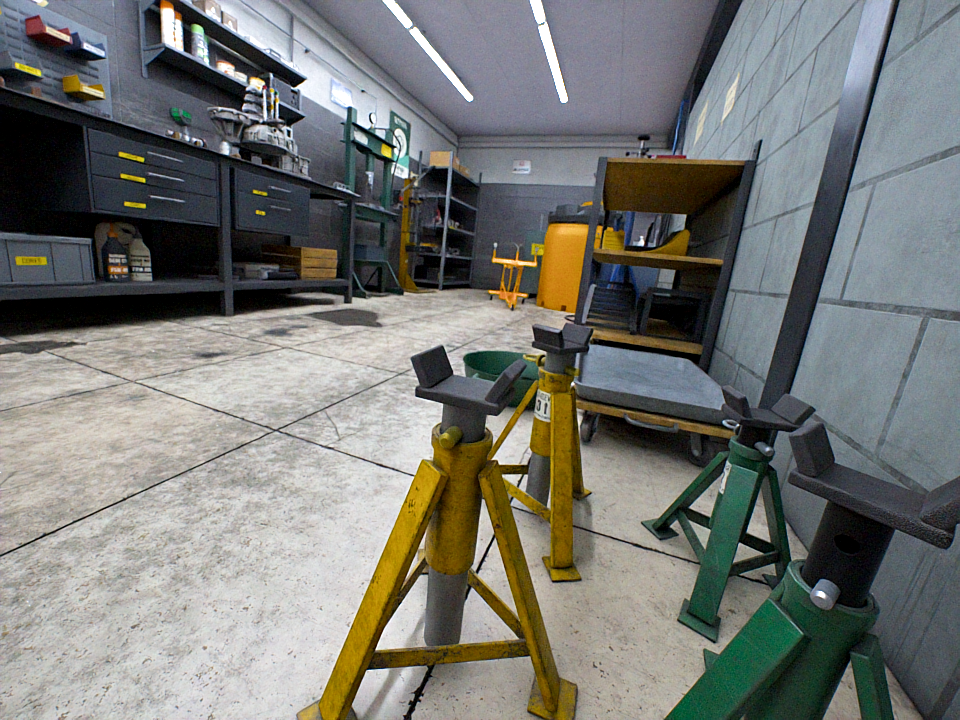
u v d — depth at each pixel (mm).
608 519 710
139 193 1672
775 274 1016
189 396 1057
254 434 889
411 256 5486
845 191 736
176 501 633
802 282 839
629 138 5348
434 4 2988
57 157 1548
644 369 1366
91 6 1890
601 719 380
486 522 670
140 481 673
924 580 432
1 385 991
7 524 539
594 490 803
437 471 351
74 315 1855
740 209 1359
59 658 378
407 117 4785
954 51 517
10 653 376
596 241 4101
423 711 373
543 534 653
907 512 233
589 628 482
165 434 842
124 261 1767
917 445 477
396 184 4814
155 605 449
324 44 3359
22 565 477
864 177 686
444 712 374
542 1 2829
